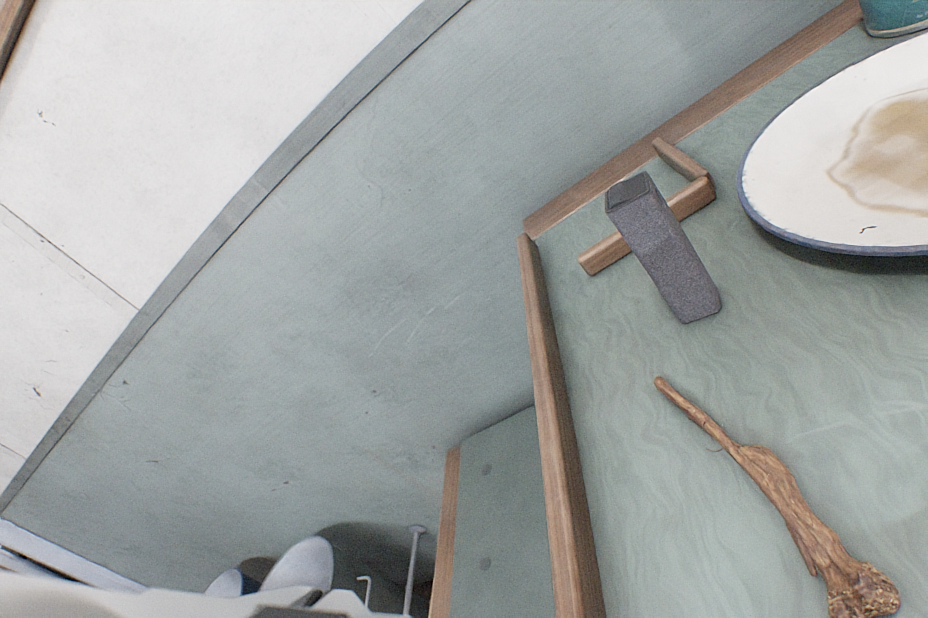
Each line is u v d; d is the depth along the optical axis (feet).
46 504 3.744
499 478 2.226
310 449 2.929
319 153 1.793
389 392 2.574
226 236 2.014
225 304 2.259
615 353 0.994
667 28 1.467
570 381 1.032
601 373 0.981
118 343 2.442
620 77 1.578
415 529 3.432
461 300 2.189
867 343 0.616
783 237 0.795
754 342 0.763
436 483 3.083
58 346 2.502
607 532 0.709
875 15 1.033
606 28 1.483
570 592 0.594
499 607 1.697
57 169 1.842
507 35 1.515
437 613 1.984
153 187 1.891
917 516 0.443
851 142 0.892
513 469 2.206
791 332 0.722
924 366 0.538
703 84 1.569
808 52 1.284
